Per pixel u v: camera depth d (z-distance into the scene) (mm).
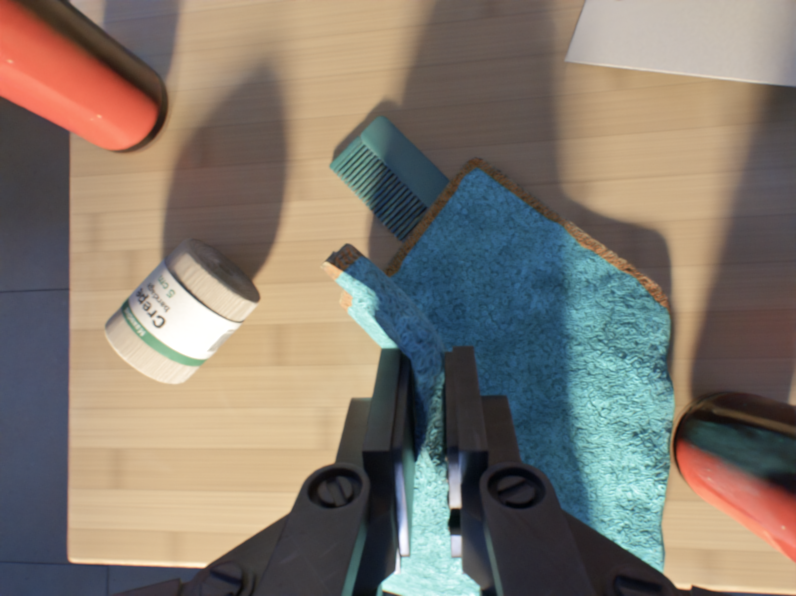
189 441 239
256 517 233
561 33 222
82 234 252
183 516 238
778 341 204
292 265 235
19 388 1156
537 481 87
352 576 75
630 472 195
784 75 189
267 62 241
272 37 242
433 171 224
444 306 218
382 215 230
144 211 248
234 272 225
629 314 201
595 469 200
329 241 233
